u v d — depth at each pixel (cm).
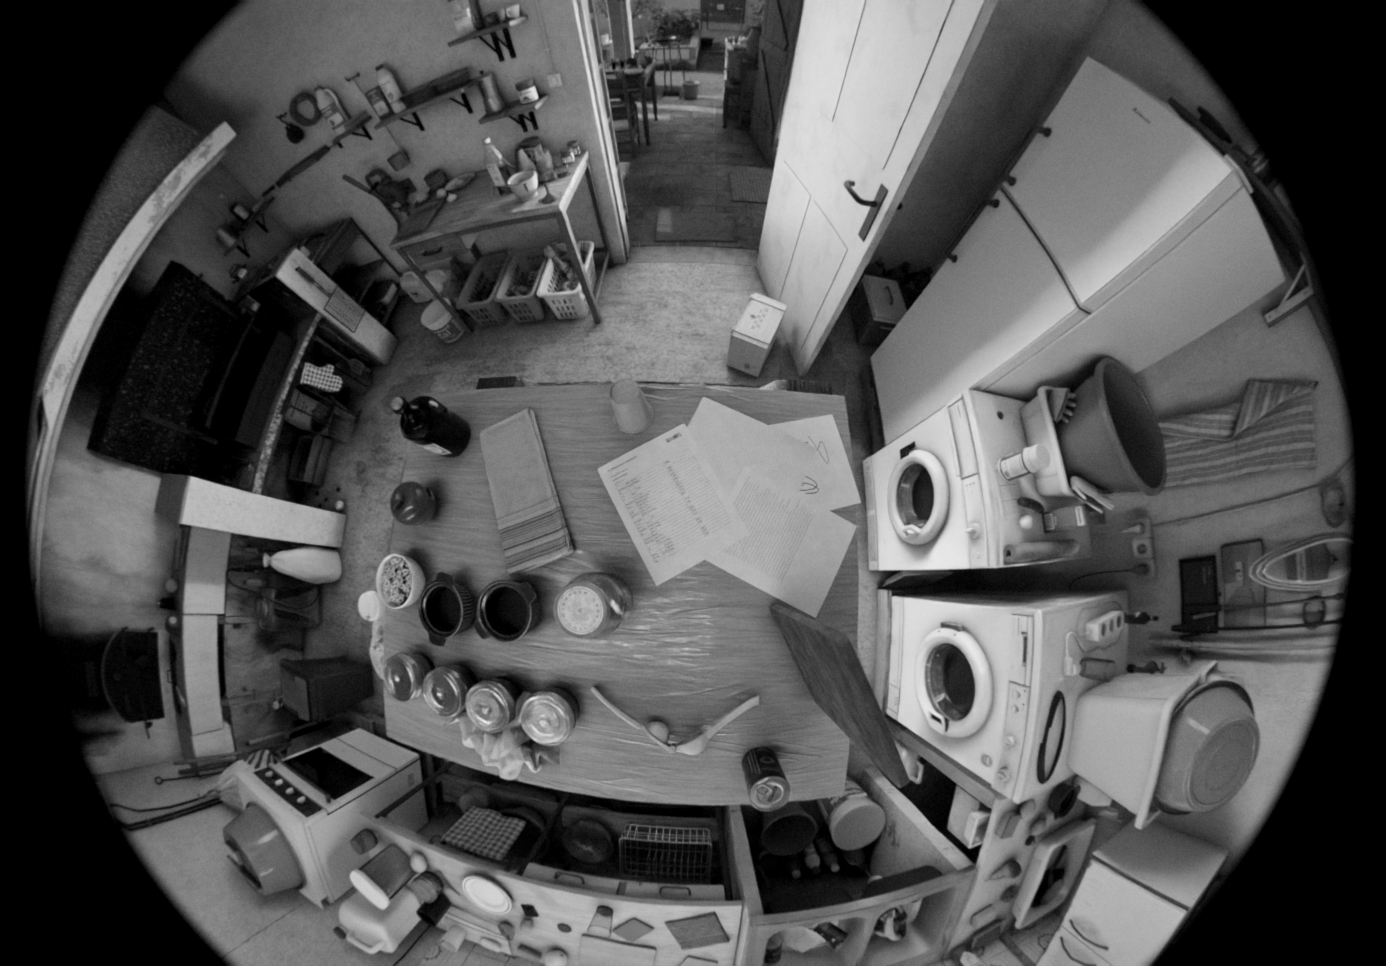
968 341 91.7
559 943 53.6
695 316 195.2
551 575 64.8
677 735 57.2
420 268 187.4
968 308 89.0
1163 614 49.0
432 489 69.1
